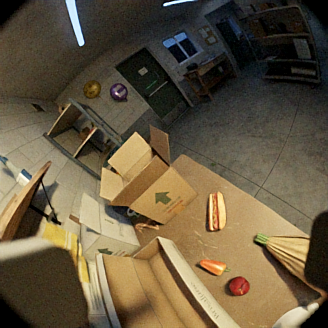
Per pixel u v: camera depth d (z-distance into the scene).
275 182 0.999
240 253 0.294
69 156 1.095
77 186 0.922
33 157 0.626
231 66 2.674
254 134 1.524
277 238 0.224
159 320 0.182
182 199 0.520
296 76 1.132
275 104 1.494
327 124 0.658
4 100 0.457
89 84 1.902
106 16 0.801
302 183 0.758
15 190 0.346
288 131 1.136
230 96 2.492
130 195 0.384
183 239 0.457
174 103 3.250
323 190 0.532
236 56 2.702
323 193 0.521
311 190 0.647
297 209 0.687
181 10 1.673
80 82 1.968
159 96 3.012
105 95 2.322
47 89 1.282
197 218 0.484
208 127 2.316
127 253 0.530
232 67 2.741
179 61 5.884
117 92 2.144
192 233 0.453
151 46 2.215
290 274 0.136
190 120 2.920
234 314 0.149
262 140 1.381
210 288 0.264
